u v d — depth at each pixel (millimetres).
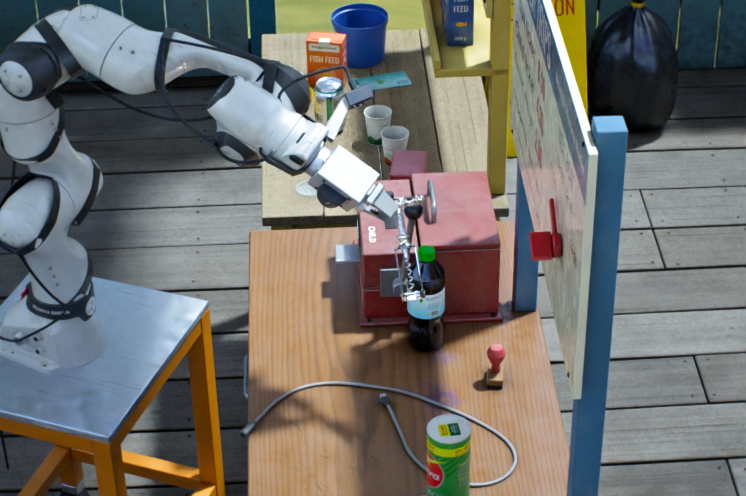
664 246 4818
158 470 3781
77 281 3257
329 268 3305
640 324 4530
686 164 5169
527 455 2863
